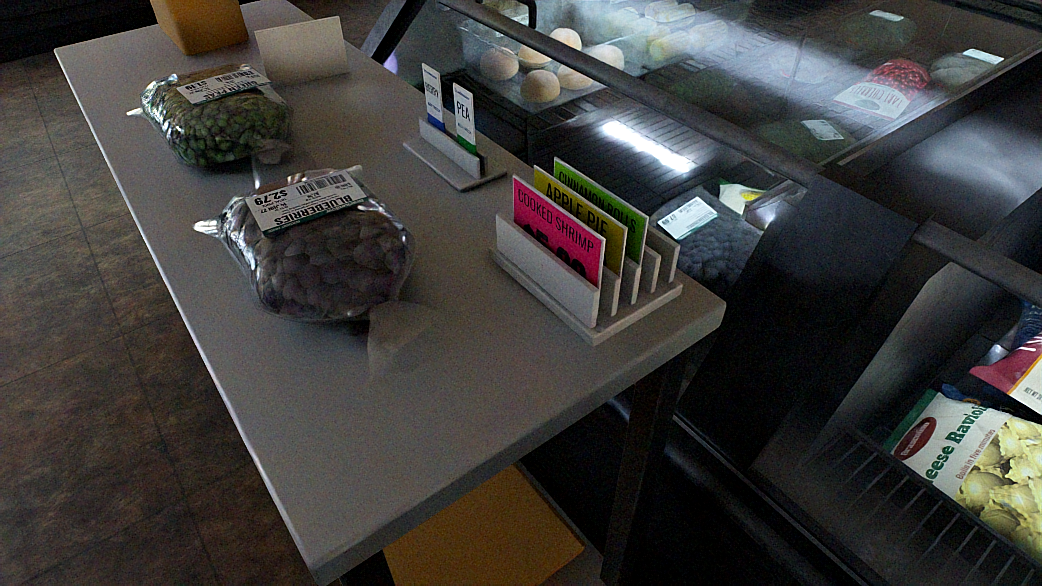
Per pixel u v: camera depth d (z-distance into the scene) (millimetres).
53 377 1608
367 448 421
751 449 700
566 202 498
